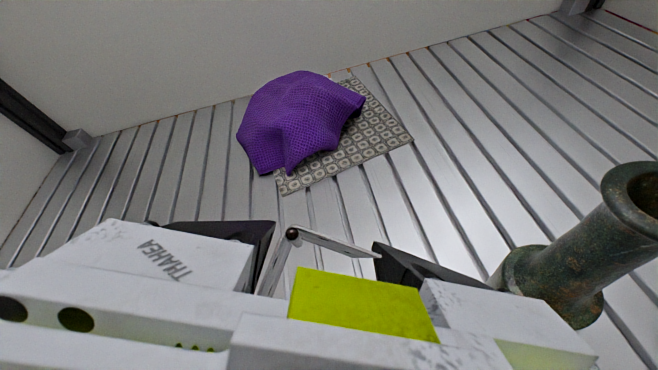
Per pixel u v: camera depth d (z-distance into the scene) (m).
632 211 0.127
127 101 0.661
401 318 0.052
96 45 0.560
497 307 0.081
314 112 0.468
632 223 0.125
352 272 0.377
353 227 0.418
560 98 0.501
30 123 0.620
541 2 0.656
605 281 0.170
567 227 0.361
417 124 0.528
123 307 0.052
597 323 0.294
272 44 0.620
